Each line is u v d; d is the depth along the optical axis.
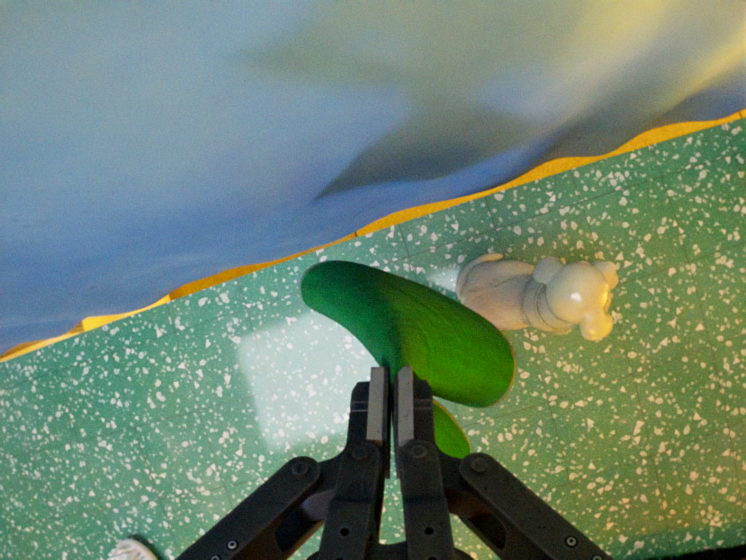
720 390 0.433
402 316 0.230
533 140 0.322
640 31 0.197
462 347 0.249
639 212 0.444
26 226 0.180
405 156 0.291
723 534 0.431
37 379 0.528
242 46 0.130
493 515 0.164
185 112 0.150
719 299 0.434
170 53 0.119
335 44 0.145
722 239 0.433
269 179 0.242
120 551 0.475
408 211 1.263
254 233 0.332
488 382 0.265
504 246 0.460
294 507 0.153
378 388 0.190
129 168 0.165
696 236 0.436
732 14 0.184
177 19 0.107
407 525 0.138
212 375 0.498
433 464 0.160
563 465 0.454
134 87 0.125
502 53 0.176
